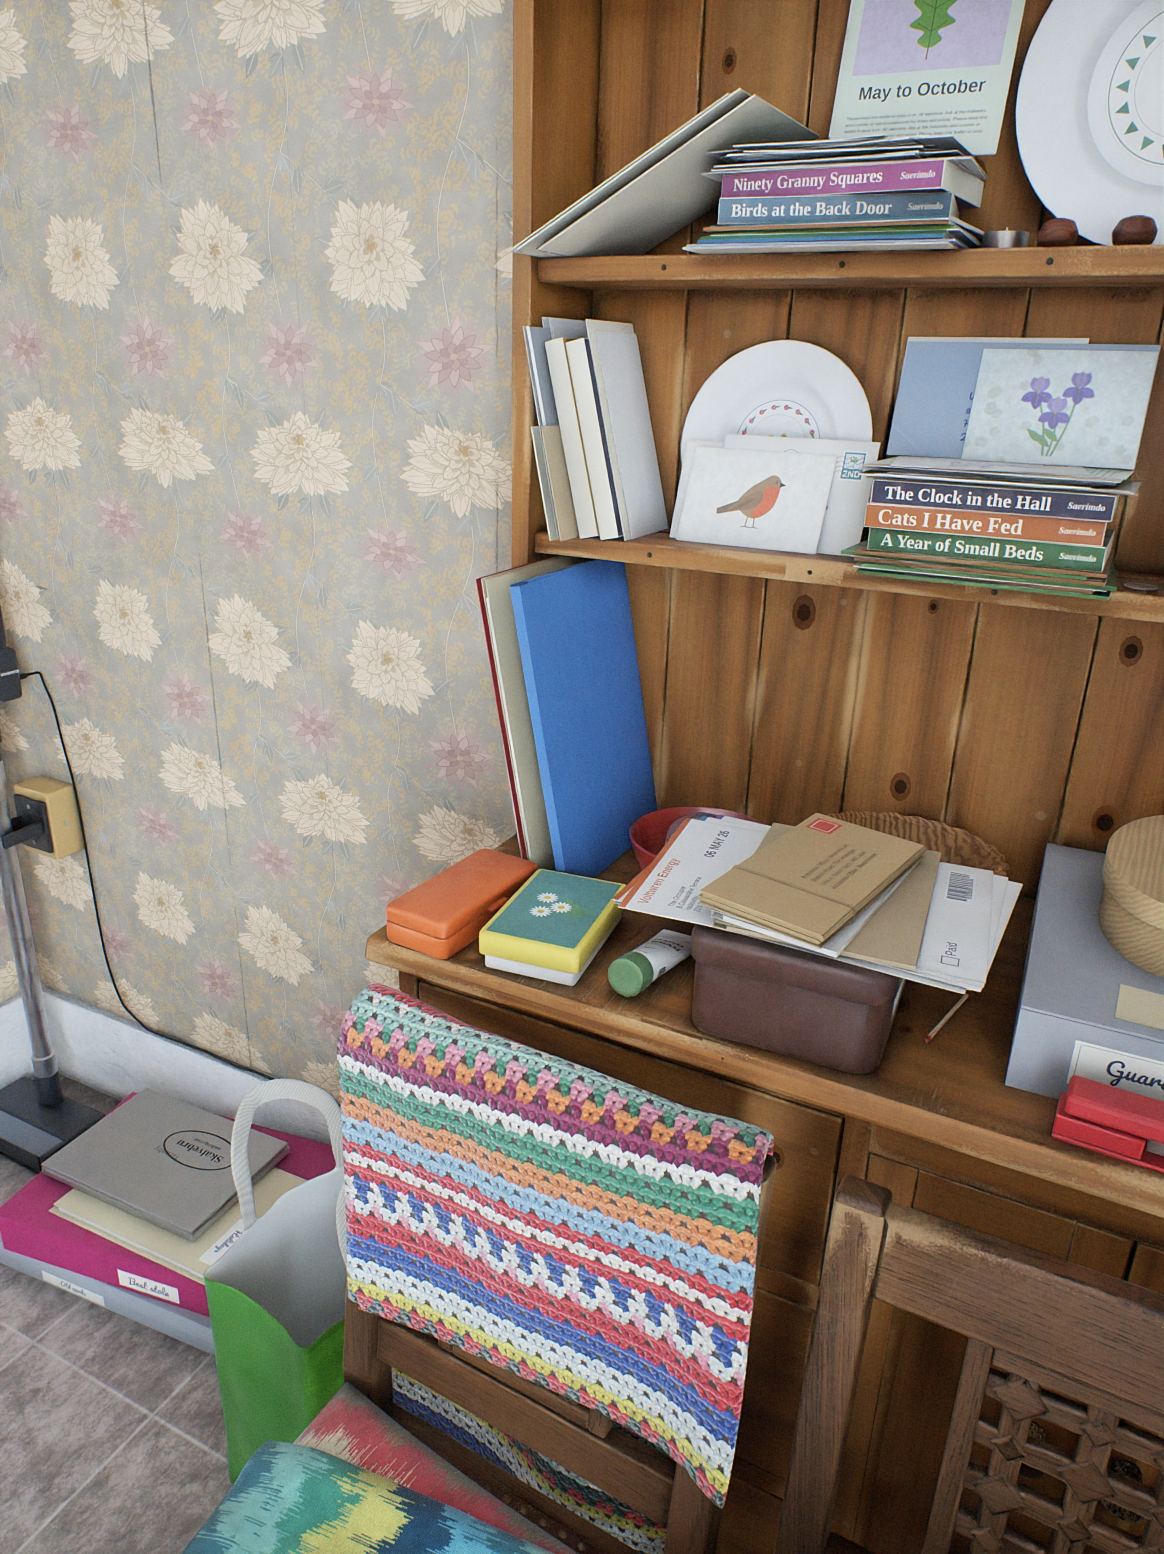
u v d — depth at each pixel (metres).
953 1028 0.933
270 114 1.339
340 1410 1.023
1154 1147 0.768
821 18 0.997
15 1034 2.167
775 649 1.209
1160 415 0.970
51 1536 1.376
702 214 1.092
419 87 1.239
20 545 1.814
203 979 1.953
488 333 1.294
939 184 0.865
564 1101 0.848
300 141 1.332
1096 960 0.900
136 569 1.702
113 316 1.561
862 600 1.146
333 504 1.482
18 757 2.004
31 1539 1.372
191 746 1.772
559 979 0.982
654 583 1.252
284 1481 0.936
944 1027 0.934
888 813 1.186
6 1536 1.374
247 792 1.744
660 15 1.060
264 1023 1.910
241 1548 0.888
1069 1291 0.705
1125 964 0.895
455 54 1.207
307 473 1.486
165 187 1.448
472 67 1.203
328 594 1.536
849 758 1.209
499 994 0.992
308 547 1.526
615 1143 0.822
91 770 1.915
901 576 0.960
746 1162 0.784
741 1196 0.781
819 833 1.010
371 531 1.466
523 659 1.066
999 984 1.002
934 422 1.032
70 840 1.964
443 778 1.543
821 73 1.011
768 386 1.114
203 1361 1.620
